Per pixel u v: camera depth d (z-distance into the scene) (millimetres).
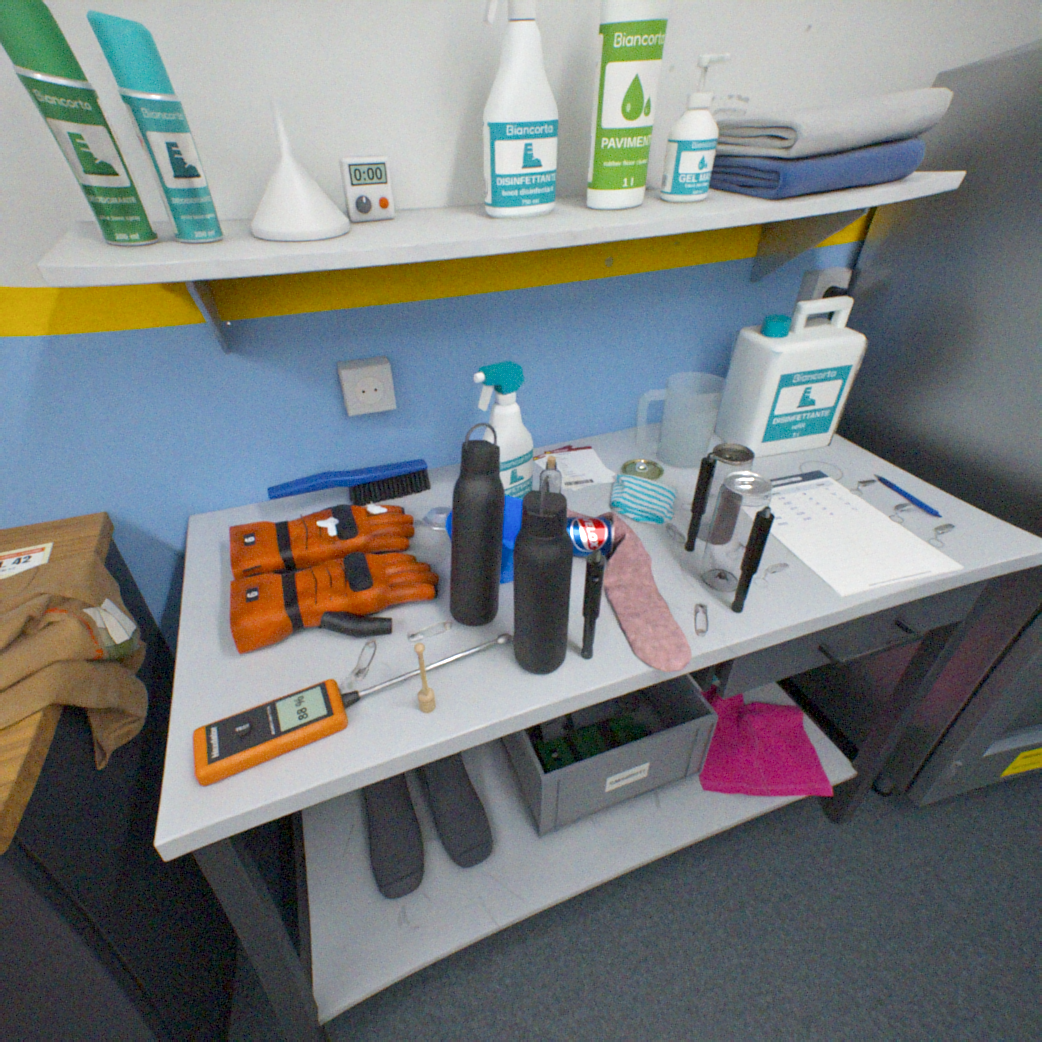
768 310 1284
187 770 673
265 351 964
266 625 783
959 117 1079
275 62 789
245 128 810
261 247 714
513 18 750
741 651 830
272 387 999
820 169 901
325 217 748
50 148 769
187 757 686
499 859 1232
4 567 897
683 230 846
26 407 898
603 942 1300
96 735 801
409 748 687
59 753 734
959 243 1092
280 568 905
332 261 706
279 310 939
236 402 992
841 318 1128
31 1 617
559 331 1131
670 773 1324
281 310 940
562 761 1324
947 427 1161
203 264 664
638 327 1189
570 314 1120
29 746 664
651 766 1274
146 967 882
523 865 1222
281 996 919
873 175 940
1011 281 1040
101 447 959
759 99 1036
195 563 961
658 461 1201
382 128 861
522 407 1193
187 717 728
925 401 1188
